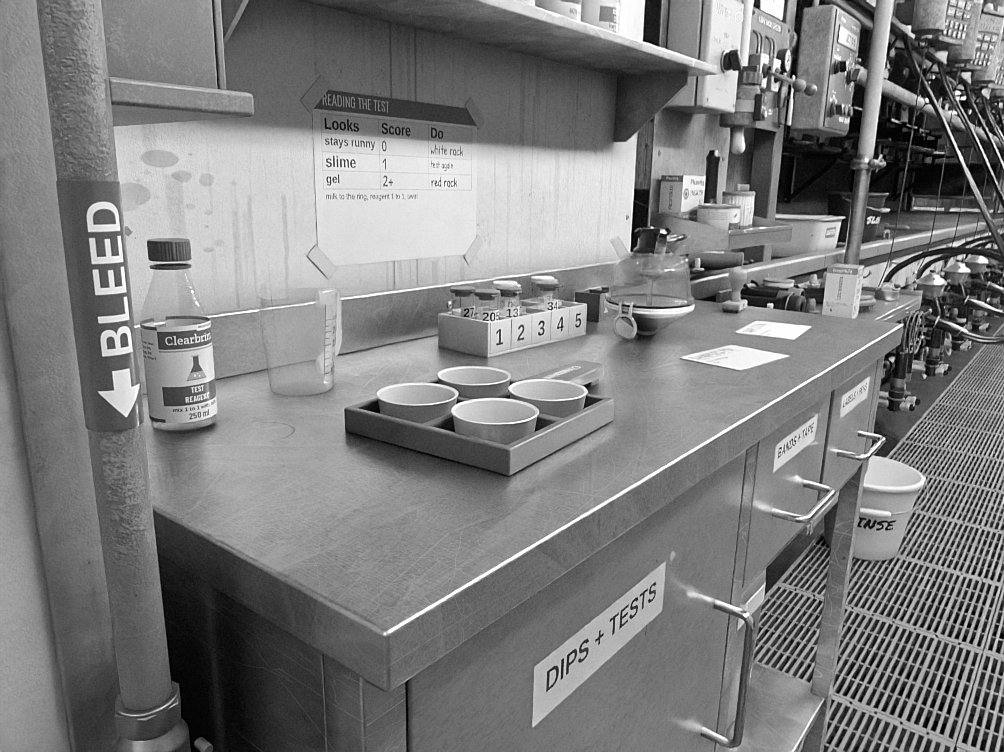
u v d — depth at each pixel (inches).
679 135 65.30
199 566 18.41
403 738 16.63
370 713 15.62
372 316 38.12
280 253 34.89
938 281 136.32
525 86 46.74
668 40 60.60
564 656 21.84
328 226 36.74
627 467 22.82
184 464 22.35
